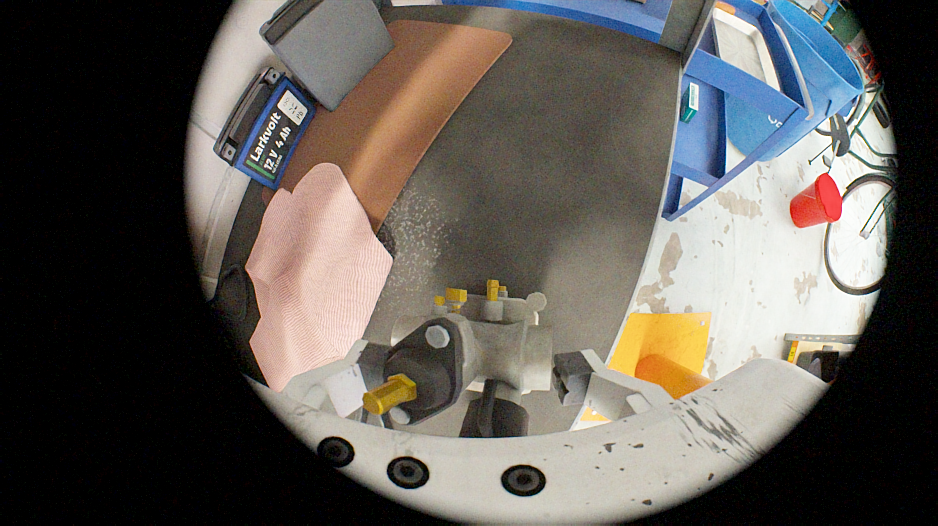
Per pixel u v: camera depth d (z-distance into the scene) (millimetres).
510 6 408
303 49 154
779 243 1001
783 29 610
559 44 250
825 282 859
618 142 203
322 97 203
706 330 874
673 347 862
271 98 161
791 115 323
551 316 156
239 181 193
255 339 125
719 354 826
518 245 175
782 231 1024
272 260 152
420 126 211
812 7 1308
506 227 180
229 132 127
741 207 1097
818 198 810
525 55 245
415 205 188
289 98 184
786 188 1119
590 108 216
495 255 173
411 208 187
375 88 236
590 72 233
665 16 451
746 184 1144
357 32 201
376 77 243
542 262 170
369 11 198
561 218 181
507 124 212
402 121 215
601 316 154
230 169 177
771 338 806
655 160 196
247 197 196
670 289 977
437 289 164
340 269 147
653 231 177
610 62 239
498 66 240
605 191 188
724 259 1005
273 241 162
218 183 157
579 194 188
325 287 140
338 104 227
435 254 173
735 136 1183
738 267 982
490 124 213
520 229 179
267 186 178
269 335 129
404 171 195
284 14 116
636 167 194
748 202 1105
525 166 197
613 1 469
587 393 73
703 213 1099
